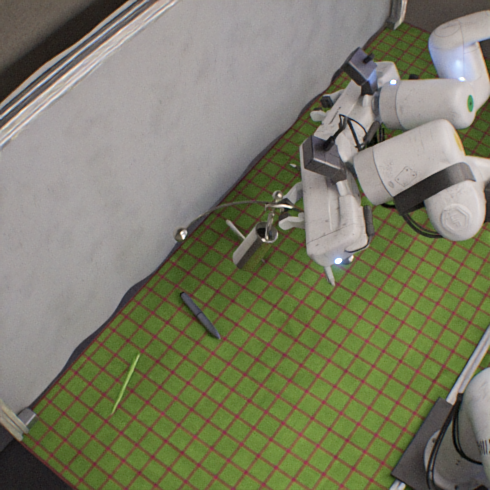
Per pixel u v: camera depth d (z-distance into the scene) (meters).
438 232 0.863
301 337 1.345
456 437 1.015
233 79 1.335
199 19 1.134
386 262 1.432
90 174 1.111
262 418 1.256
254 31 1.309
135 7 0.954
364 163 0.866
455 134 0.838
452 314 1.356
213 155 1.422
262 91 1.465
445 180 0.819
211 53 1.220
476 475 1.101
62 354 1.309
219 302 1.398
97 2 1.366
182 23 1.098
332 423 1.243
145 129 1.172
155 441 1.239
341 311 1.373
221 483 1.190
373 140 1.476
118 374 1.317
